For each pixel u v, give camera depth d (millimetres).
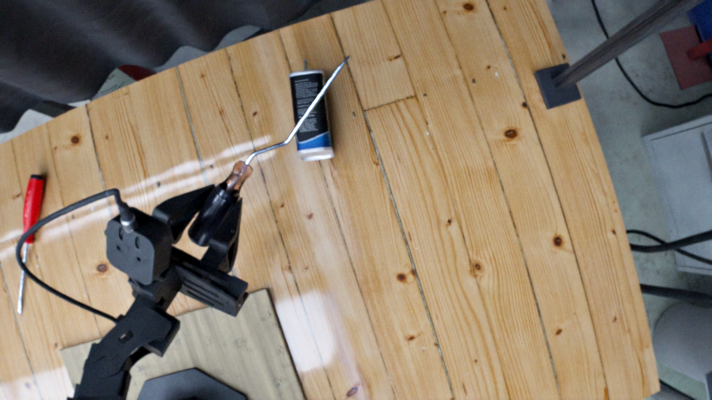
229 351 644
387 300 659
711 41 1287
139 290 386
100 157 665
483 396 655
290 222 663
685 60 1430
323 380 655
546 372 656
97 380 342
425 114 669
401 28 673
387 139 667
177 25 578
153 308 396
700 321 1200
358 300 659
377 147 667
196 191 475
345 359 656
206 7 575
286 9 630
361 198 664
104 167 665
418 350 657
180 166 665
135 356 404
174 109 668
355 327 658
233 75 670
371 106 669
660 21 388
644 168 1420
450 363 656
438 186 665
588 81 1430
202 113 668
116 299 658
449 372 656
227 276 422
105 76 662
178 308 658
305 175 665
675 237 1382
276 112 668
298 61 671
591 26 1437
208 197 484
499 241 663
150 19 560
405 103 669
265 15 622
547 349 657
